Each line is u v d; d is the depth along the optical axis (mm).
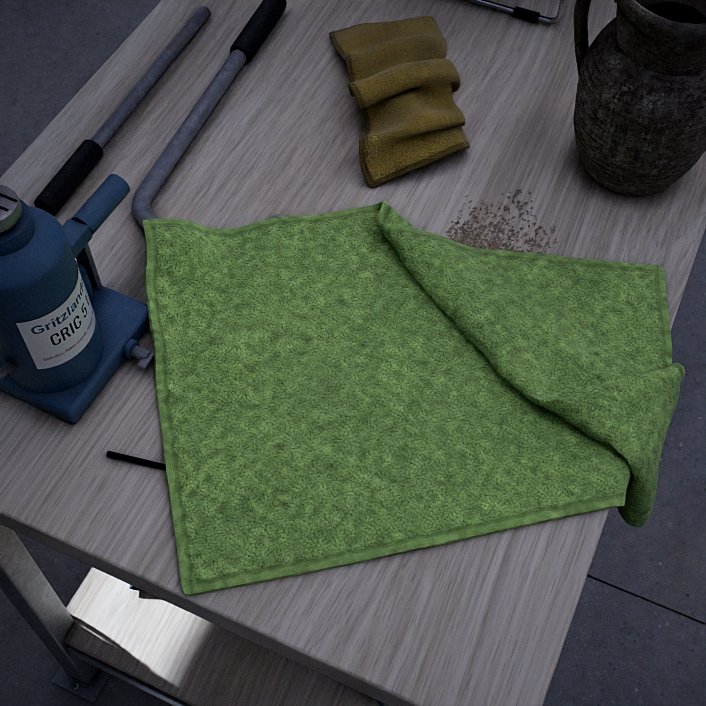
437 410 865
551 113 1084
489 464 837
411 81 1027
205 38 1154
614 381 853
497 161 1043
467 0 1187
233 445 842
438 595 777
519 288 936
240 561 787
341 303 932
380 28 1121
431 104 1040
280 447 843
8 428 860
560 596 776
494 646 754
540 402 851
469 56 1137
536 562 792
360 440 847
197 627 1434
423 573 787
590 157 989
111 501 821
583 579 785
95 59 2434
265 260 955
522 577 785
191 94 1100
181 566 785
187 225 944
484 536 805
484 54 1139
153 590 797
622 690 1582
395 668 744
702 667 1602
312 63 1130
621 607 1658
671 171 964
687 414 1870
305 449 842
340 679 763
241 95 1099
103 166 1037
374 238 977
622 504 825
